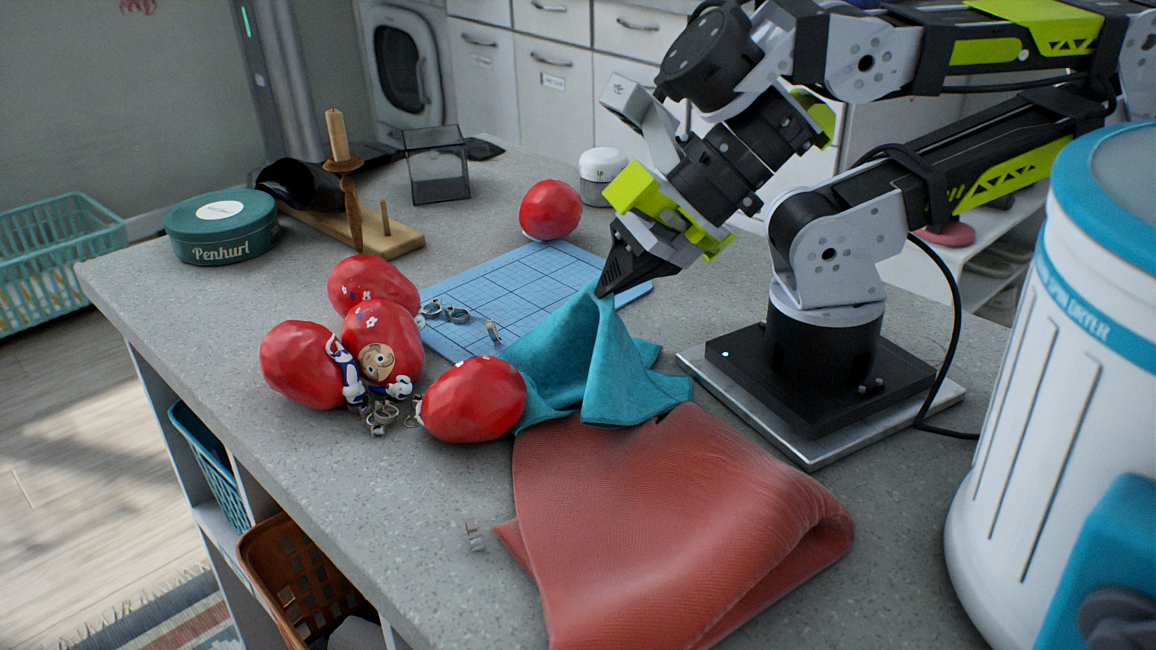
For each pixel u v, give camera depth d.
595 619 0.499
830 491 0.634
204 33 3.043
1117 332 0.386
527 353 0.727
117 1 2.816
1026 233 2.334
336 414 0.729
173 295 0.914
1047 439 0.444
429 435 0.702
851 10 0.575
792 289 0.690
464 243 1.001
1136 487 0.384
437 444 0.692
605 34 2.403
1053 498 0.445
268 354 0.705
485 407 0.646
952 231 1.948
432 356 0.801
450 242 1.004
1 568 1.796
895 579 0.562
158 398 1.078
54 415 2.243
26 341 2.559
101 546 1.842
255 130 3.307
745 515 0.547
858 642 0.522
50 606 1.707
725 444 0.615
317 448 0.692
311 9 3.280
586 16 2.430
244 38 2.640
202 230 0.947
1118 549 0.364
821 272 0.649
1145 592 0.363
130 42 2.889
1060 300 0.422
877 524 0.604
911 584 0.558
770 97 0.581
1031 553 0.468
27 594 1.735
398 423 0.717
